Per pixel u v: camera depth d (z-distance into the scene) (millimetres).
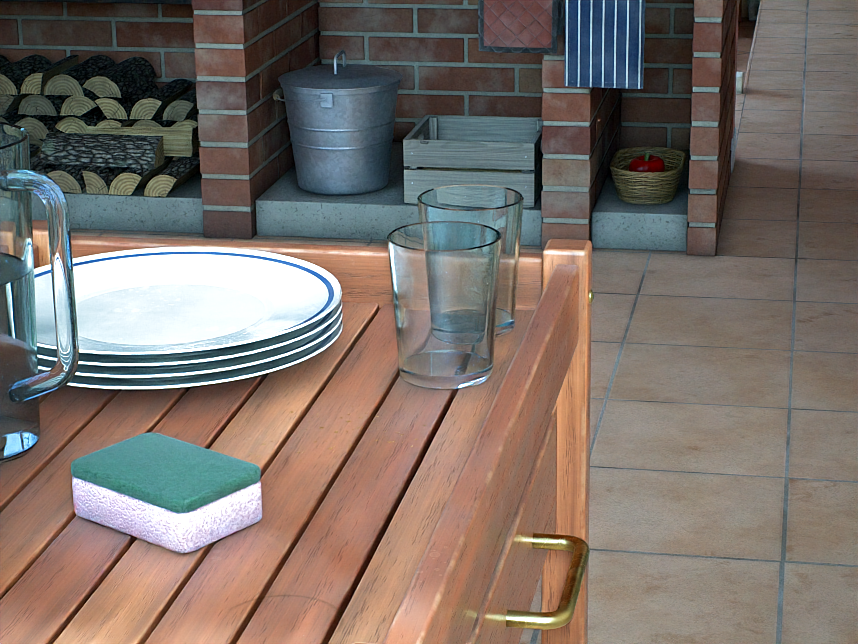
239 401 1295
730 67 4730
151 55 5173
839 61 6581
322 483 1158
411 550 1066
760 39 7010
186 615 995
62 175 4626
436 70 5044
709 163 4294
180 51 5159
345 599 1015
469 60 5019
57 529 1102
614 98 4836
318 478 1166
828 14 7519
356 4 5034
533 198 4434
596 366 3662
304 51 4940
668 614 2680
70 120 4952
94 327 1350
